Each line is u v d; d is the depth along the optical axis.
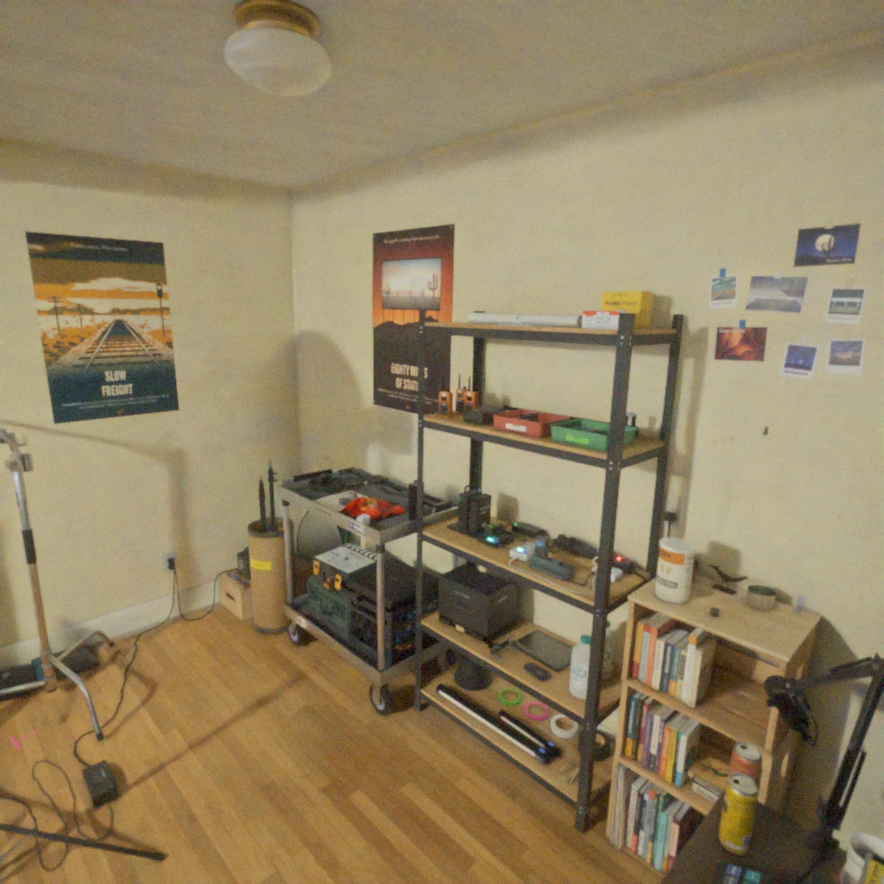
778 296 1.699
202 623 3.383
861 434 1.603
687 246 1.866
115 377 3.002
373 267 3.034
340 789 2.230
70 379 2.864
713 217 1.797
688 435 1.954
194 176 3.101
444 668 2.924
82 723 2.558
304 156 2.753
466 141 2.447
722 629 1.640
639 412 2.071
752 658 1.880
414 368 2.914
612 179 2.016
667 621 1.857
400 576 2.814
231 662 3.017
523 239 2.324
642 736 1.916
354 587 2.756
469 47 1.586
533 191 2.257
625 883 1.882
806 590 1.761
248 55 1.368
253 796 2.192
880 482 1.587
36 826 2.050
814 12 1.372
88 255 2.825
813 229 1.613
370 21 1.452
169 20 1.465
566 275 2.205
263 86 1.485
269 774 2.296
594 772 2.182
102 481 3.050
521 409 2.246
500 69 1.726
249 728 2.545
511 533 2.456
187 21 1.469
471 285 2.560
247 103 2.051
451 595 2.482
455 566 2.787
